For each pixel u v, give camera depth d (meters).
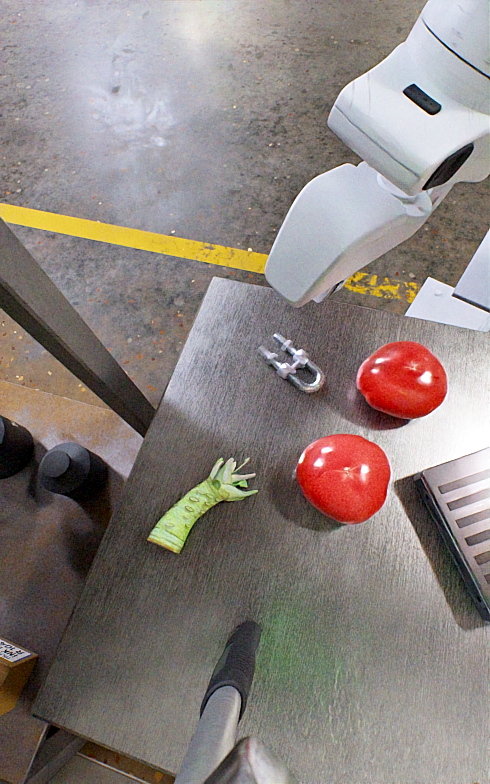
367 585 0.364
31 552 0.691
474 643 0.341
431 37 0.198
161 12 1.993
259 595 0.365
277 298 0.500
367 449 0.364
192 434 0.432
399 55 0.209
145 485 0.412
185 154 1.548
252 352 0.470
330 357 0.462
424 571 0.366
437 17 0.195
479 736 0.316
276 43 1.829
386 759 0.313
